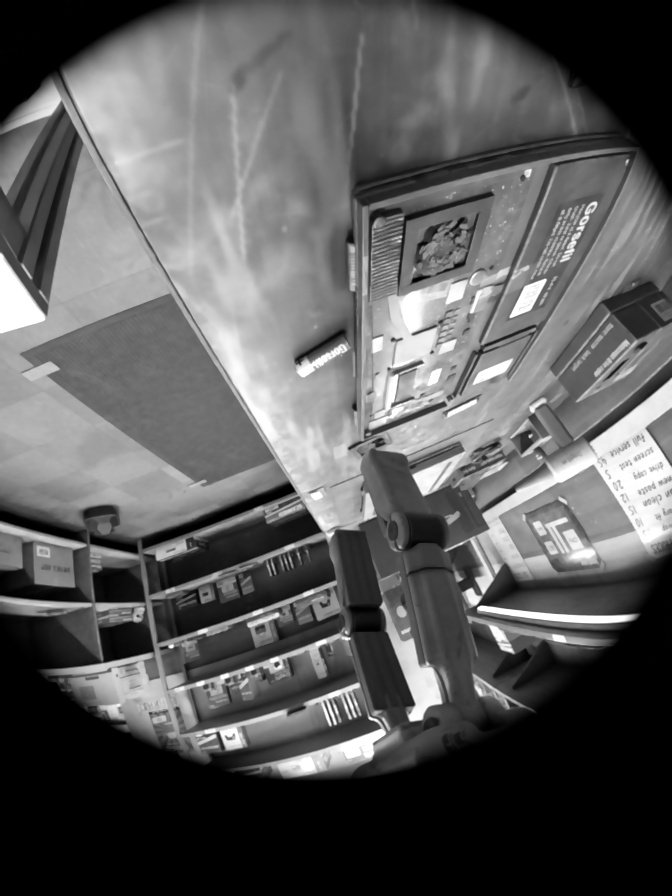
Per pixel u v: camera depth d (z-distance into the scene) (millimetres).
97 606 2091
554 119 188
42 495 1744
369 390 360
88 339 1088
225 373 280
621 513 751
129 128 129
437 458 719
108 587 2955
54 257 263
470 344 360
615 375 501
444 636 81
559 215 233
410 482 123
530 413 785
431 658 78
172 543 2783
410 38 134
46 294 235
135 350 1200
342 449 517
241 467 2331
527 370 535
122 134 130
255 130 148
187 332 1220
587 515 879
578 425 792
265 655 2596
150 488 2117
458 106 167
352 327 289
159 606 2841
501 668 1447
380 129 166
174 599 2884
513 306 314
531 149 197
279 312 246
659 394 555
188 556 2950
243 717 2157
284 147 159
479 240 227
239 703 2418
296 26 119
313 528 3089
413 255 218
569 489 927
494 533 1503
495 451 853
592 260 339
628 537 741
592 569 908
